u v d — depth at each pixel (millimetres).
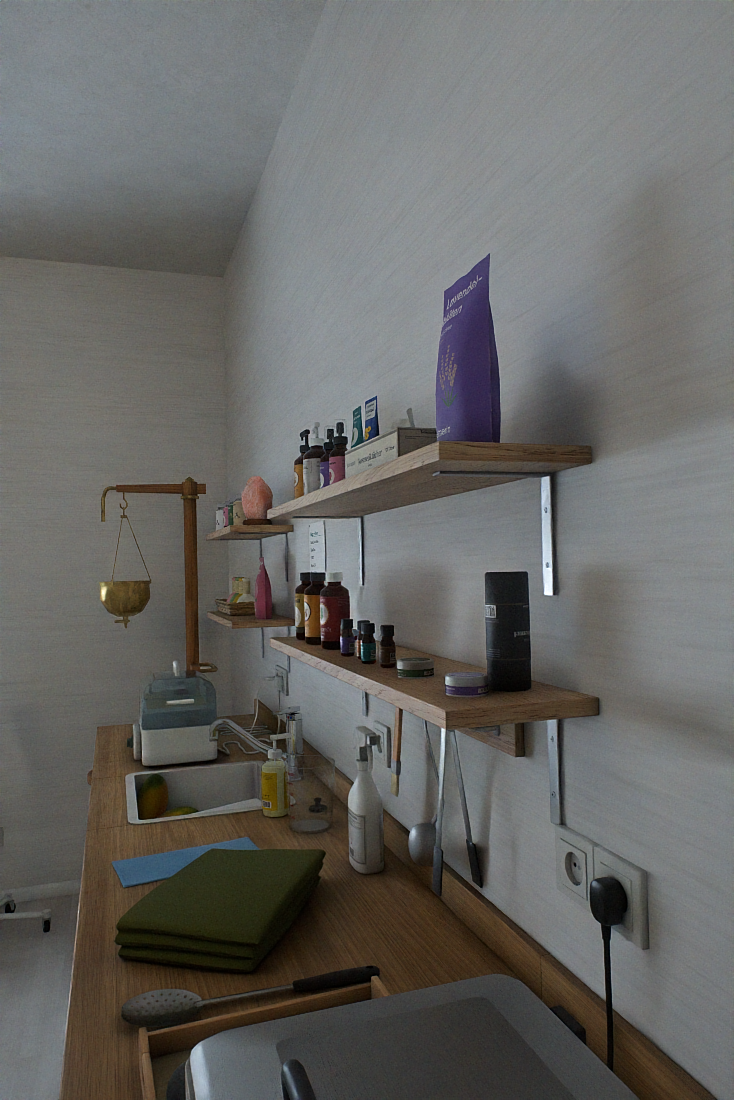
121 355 3675
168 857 1545
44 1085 2213
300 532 2347
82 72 2242
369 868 1438
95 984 1079
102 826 1750
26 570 3517
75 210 3094
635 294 838
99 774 2202
